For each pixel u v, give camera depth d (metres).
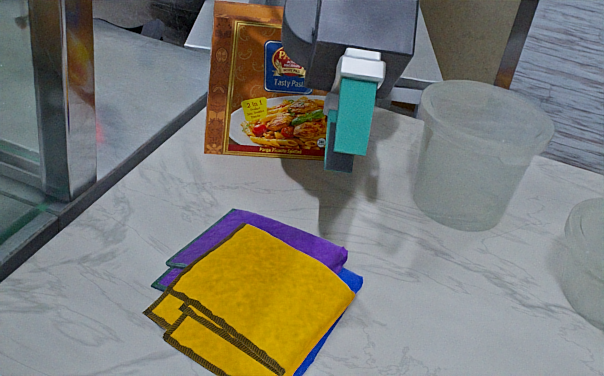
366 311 0.459
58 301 0.428
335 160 0.437
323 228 0.528
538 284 0.509
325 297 0.439
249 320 0.417
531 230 0.566
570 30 3.807
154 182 0.547
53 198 0.513
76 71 0.463
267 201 0.547
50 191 0.511
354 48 0.385
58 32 0.438
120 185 0.538
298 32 0.407
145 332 0.417
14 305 0.421
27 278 0.441
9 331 0.404
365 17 0.389
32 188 0.519
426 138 0.673
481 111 2.591
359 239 0.523
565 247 0.553
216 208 0.530
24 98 0.628
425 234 0.540
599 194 0.630
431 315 0.464
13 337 0.400
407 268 0.502
